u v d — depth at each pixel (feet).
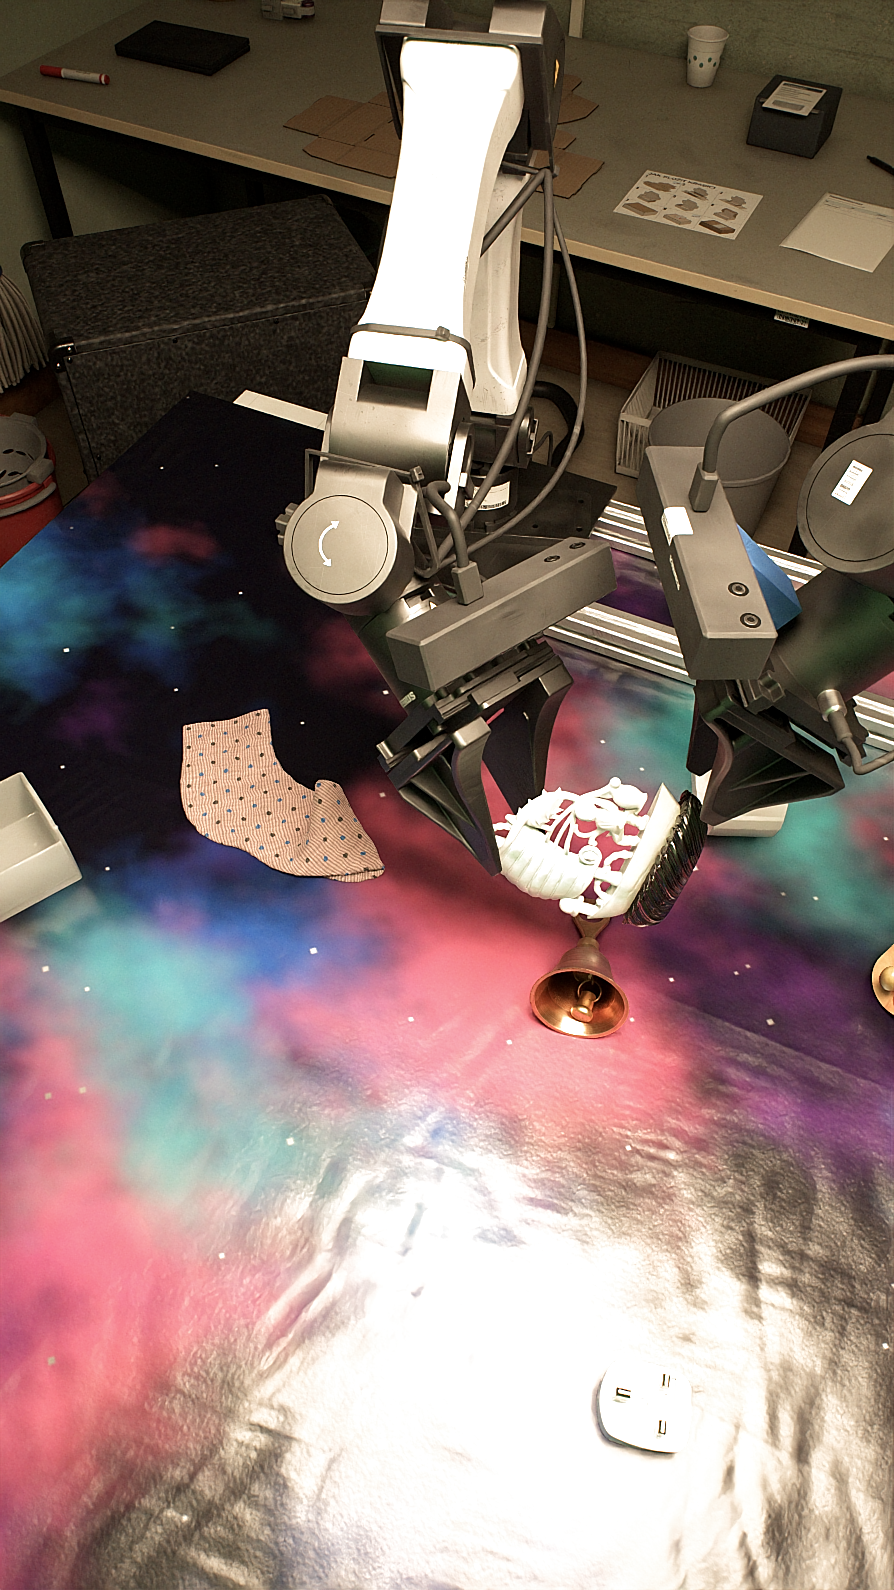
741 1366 2.013
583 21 7.006
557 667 1.909
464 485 1.939
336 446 1.933
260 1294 2.079
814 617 1.594
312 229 5.556
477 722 1.823
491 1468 1.912
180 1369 2.001
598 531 3.359
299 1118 2.285
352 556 1.716
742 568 1.442
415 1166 2.227
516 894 2.619
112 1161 2.227
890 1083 2.343
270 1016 2.423
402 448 1.914
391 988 2.467
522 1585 1.813
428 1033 2.402
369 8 7.293
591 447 8.279
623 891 2.124
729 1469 1.915
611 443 8.311
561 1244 2.139
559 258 5.663
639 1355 2.022
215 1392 1.979
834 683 1.615
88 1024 2.407
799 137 5.950
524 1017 2.427
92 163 8.078
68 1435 1.936
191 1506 1.875
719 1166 2.233
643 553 3.330
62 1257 2.115
